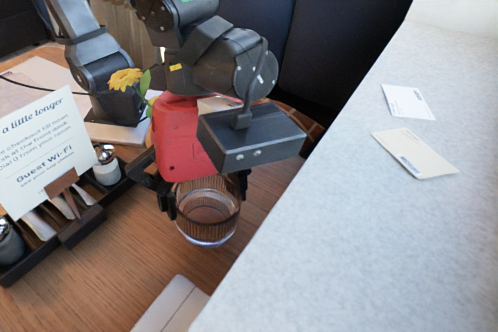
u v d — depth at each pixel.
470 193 0.293
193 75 0.334
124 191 0.487
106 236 0.437
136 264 0.407
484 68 0.451
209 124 0.260
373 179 0.308
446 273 0.240
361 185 0.303
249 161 0.252
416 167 0.314
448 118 0.372
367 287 0.234
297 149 0.263
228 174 0.420
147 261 0.409
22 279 0.396
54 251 0.423
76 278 0.395
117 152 0.558
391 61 0.472
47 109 0.311
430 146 0.339
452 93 0.409
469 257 0.248
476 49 0.492
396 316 0.219
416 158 0.322
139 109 0.596
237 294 0.233
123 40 1.431
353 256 0.252
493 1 0.492
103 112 0.591
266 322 0.218
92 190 0.493
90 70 0.525
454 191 0.295
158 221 0.453
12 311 0.369
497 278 0.236
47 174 0.343
